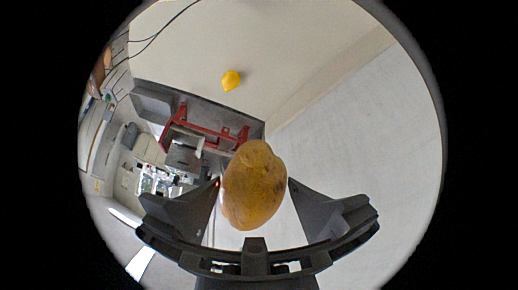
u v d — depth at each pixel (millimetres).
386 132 115
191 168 748
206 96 391
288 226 247
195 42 198
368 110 154
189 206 59
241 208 92
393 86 94
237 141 508
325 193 200
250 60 272
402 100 80
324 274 97
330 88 243
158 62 213
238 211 93
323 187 210
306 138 299
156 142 2363
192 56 237
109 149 1299
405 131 78
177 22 117
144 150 2050
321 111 272
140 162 1942
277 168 115
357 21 90
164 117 473
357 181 149
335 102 235
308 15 134
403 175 71
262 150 117
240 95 393
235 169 107
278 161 122
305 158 282
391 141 104
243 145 127
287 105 397
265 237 301
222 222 753
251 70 303
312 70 283
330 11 102
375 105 139
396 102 94
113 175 1196
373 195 112
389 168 100
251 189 95
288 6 121
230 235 548
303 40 203
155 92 314
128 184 1630
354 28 116
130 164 1897
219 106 445
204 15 128
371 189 120
